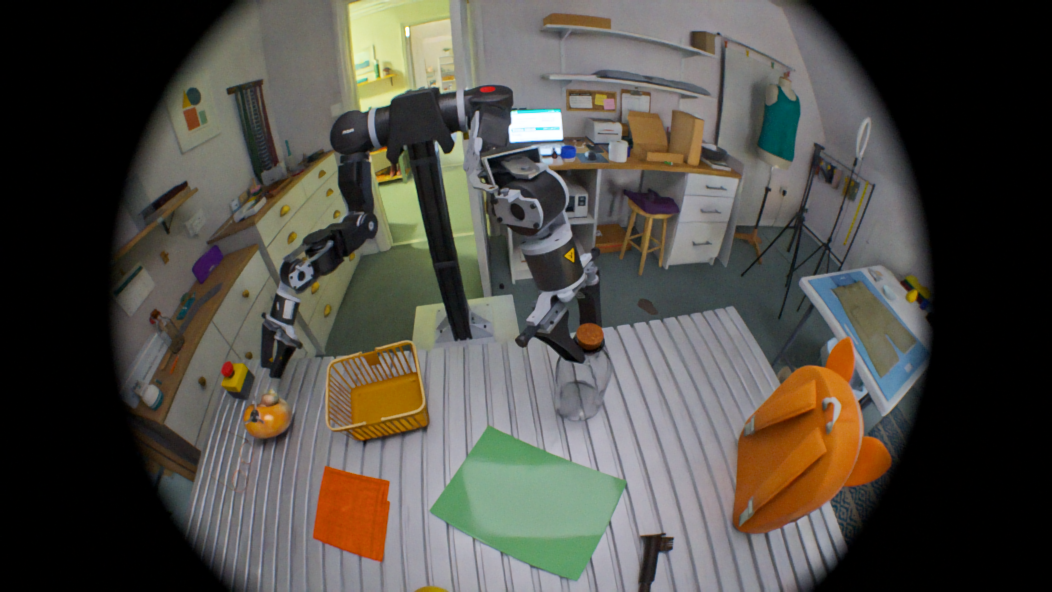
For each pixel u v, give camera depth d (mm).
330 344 1651
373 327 1746
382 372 553
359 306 1887
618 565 293
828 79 1121
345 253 596
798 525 242
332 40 1179
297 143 1620
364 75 2670
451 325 973
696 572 251
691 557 275
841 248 1954
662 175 1829
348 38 1233
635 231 2383
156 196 558
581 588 269
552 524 343
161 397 393
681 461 397
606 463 414
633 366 542
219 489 300
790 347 1419
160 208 501
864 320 580
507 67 1567
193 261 862
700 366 525
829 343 940
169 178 617
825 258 2117
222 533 235
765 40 1221
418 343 1035
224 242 987
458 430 468
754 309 1687
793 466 201
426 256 2247
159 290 622
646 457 412
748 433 363
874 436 772
